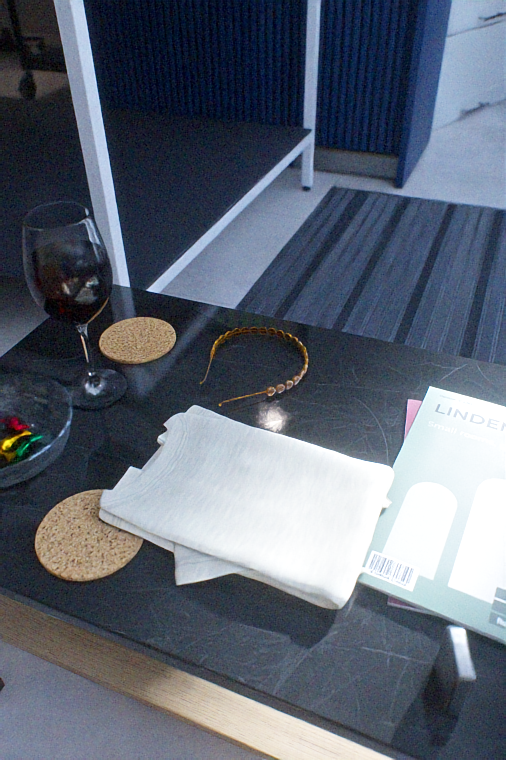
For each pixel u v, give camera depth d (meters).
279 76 2.248
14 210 1.646
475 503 0.576
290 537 0.539
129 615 0.505
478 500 0.579
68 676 0.898
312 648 0.480
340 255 1.886
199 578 0.521
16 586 0.528
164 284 1.397
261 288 1.741
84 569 0.533
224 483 0.592
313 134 2.175
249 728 0.680
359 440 0.658
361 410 0.695
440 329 1.564
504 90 3.147
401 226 2.035
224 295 1.723
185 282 1.784
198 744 0.824
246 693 0.464
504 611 0.490
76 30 0.945
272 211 2.159
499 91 3.113
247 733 0.676
